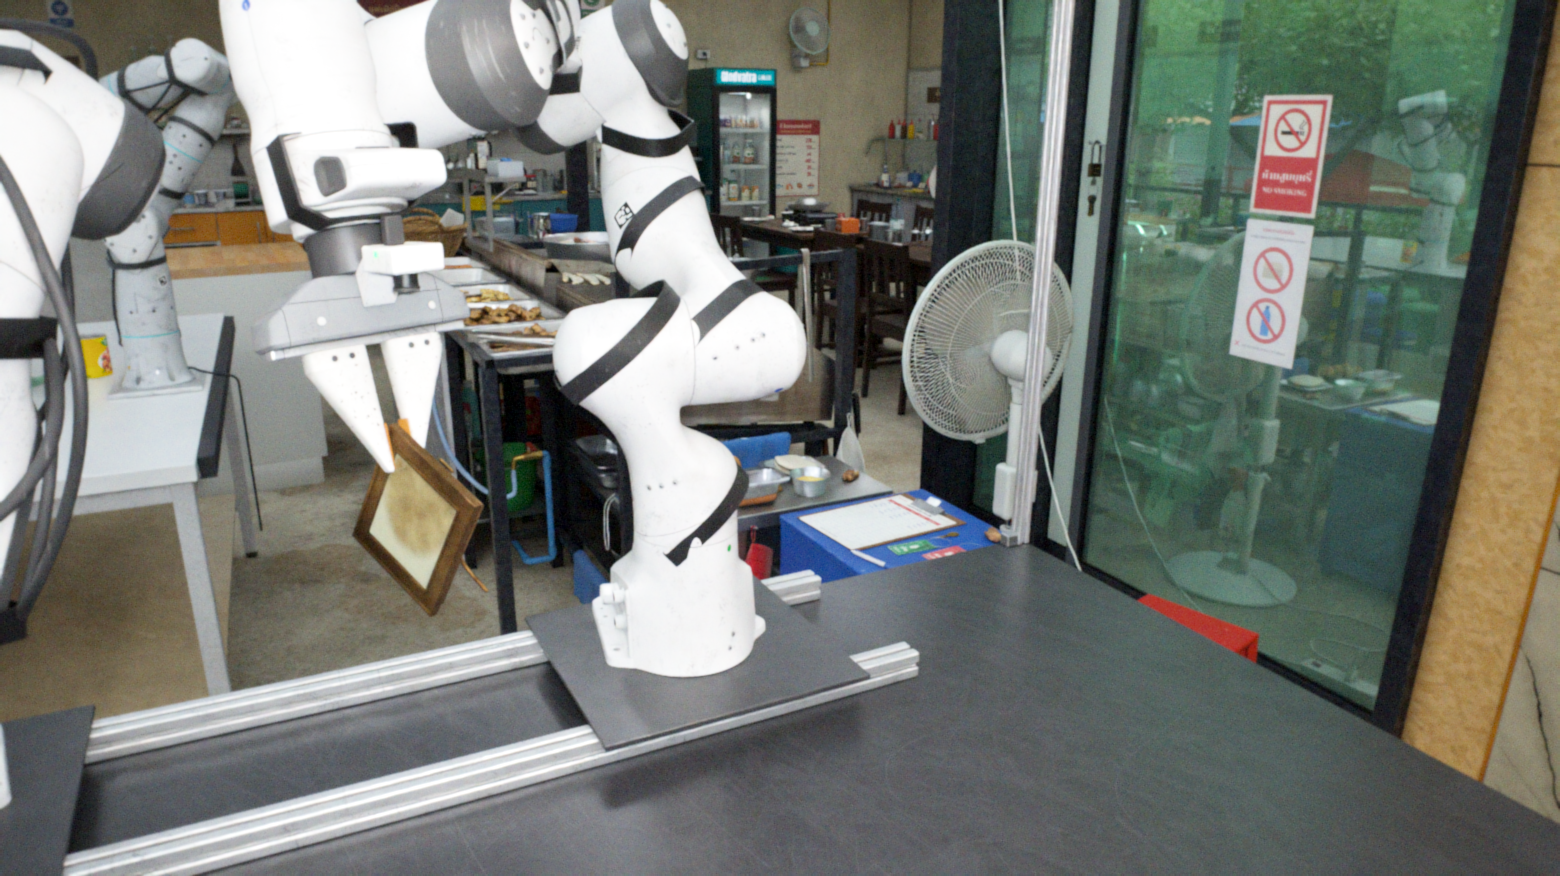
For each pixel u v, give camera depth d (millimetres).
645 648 1073
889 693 1106
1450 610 2251
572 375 969
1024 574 1399
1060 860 852
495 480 2519
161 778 944
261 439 4100
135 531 3146
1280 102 2448
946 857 857
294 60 613
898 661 1119
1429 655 2307
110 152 657
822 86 9706
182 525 1885
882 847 869
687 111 9095
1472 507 2179
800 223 7072
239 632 3007
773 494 2507
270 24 609
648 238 1032
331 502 4044
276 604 3186
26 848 794
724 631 1079
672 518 1030
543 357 2489
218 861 827
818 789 945
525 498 3561
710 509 1035
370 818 880
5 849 792
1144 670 1153
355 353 655
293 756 983
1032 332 1412
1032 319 1405
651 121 1082
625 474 2662
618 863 847
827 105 9785
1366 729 1036
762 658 1105
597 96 1053
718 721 1030
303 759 979
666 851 862
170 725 988
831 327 6762
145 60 2235
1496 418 2110
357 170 587
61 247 582
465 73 671
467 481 3360
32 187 551
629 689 1042
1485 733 2210
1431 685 2311
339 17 631
